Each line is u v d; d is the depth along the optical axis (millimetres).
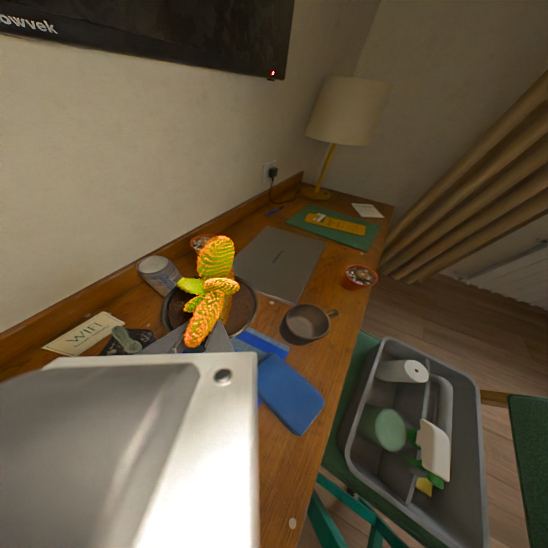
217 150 448
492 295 1458
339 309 452
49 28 154
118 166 298
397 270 1457
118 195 322
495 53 688
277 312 430
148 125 302
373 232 715
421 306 1336
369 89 521
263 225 685
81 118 237
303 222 717
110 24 179
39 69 194
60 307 327
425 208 1022
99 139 262
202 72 325
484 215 908
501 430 857
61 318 340
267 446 270
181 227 489
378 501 402
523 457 404
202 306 106
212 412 51
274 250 566
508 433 852
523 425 436
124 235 371
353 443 456
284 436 279
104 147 271
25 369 307
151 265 331
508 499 705
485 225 1016
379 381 562
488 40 674
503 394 517
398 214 1294
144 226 397
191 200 466
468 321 1282
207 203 521
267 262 525
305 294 475
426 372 459
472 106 803
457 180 940
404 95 862
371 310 1269
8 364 309
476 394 478
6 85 184
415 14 696
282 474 252
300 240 616
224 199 576
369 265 581
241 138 492
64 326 353
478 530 327
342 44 650
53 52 195
